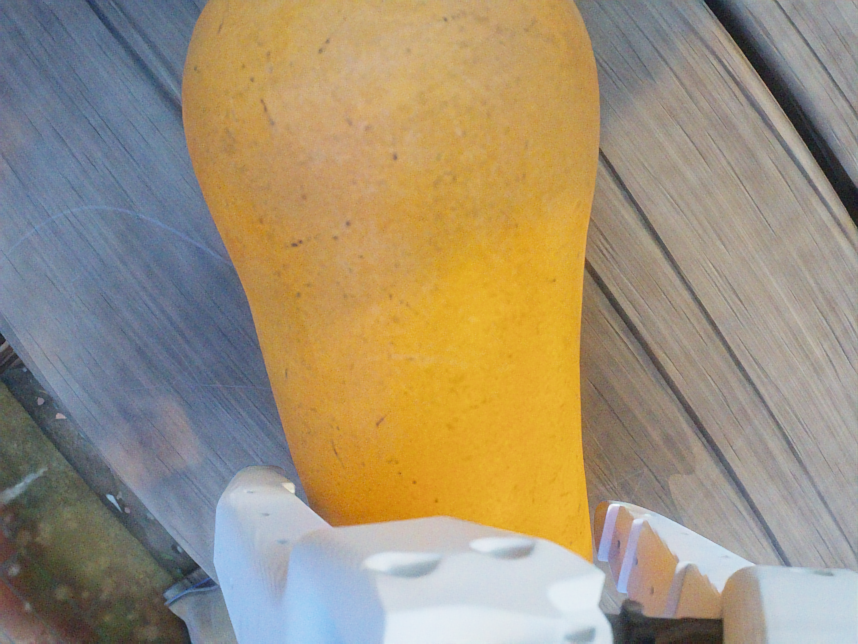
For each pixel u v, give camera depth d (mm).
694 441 132
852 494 128
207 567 166
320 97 68
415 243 75
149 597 1414
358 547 55
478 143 70
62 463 1445
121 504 1470
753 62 116
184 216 138
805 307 119
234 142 74
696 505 136
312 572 56
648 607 99
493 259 78
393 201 72
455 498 89
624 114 116
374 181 71
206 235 138
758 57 112
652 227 121
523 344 85
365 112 68
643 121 116
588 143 82
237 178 76
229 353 145
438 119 68
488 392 85
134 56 129
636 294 125
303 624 60
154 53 128
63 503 1382
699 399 129
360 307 80
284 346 90
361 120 68
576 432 100
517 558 58
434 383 83
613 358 130
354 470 91
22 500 1297
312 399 90
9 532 1230
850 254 115
